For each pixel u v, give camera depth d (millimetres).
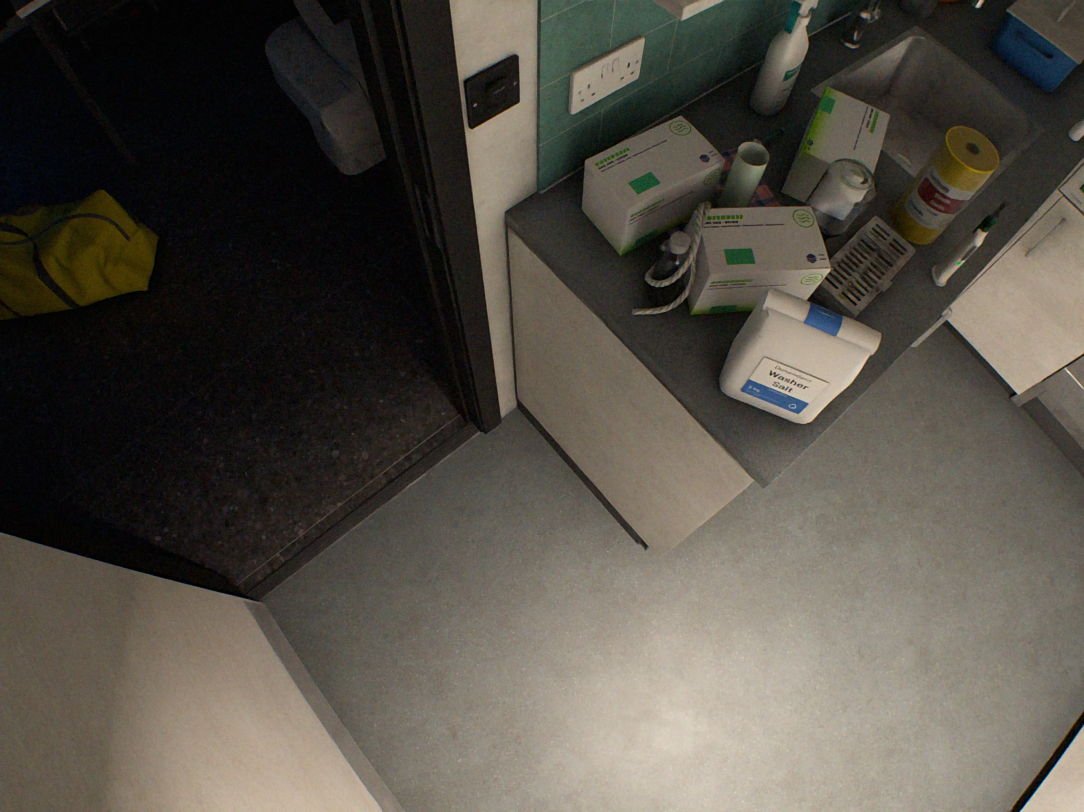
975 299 1804
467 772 1636
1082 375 1608
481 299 1277
